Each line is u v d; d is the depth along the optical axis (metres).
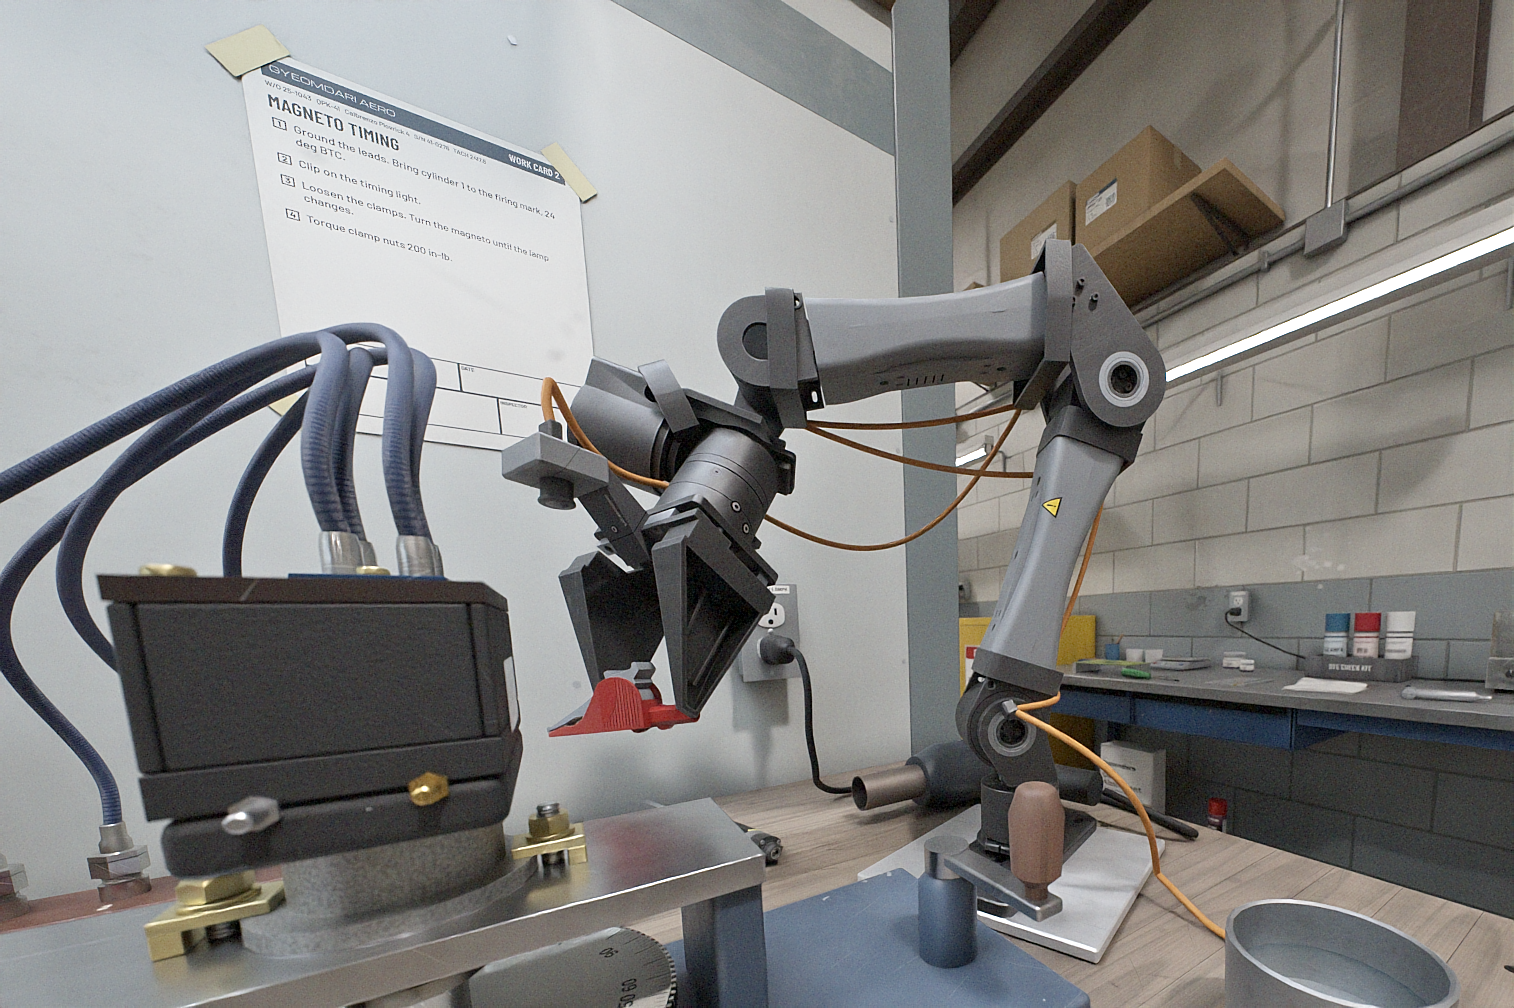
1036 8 2.873
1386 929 0.256
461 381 0.500
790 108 0.648
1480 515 1.576
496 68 0.497
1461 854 1.673
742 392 0.405
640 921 0.387
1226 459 2.139
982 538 3.359
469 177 0.492
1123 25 2.484
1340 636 1.777
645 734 0.614
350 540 0.188
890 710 0.799
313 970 0.147
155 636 0.125
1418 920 0.368
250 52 0.415
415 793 0.145
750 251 0.635
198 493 0.420
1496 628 1.332
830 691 0.741
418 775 0.153
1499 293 1.508
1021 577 0.412
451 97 0.482
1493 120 1.487
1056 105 2.822
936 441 0.806
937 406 0.802
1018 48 2.993
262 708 0.135
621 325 0.568
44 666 0.387
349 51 0.445
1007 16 3.037
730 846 0.224
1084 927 0.350
